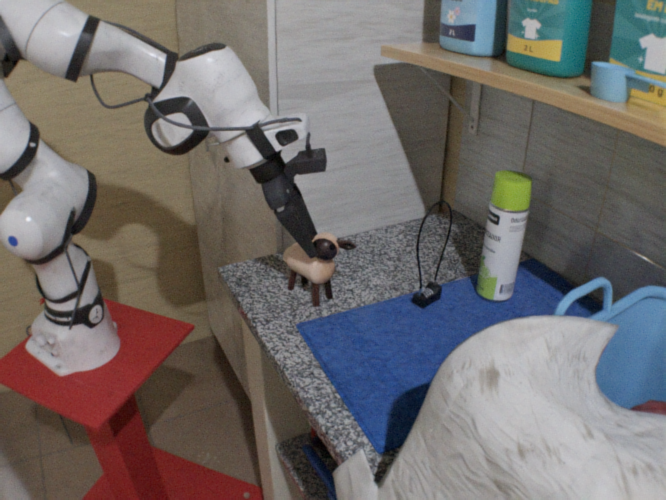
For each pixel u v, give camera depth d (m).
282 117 0.764
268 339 0.818
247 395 1.892
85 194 0.931
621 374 0.606
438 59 0.822
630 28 0.609
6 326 1.730
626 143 0.796
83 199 0.923
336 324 0.848
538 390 0.406
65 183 0.884
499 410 0.395
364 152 1.119
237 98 0.697
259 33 0.944
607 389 0.599
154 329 1.119
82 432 1.684
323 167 0.761
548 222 0.998
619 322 0.553
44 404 0.903
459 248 1.081
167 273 1.973
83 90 1.545
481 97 1.087
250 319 0.865
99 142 1.643
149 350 1.056
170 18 1.580
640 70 0.616
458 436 0.418
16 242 0.780
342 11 0.954
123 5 1.490
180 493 1.481
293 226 0.796
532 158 0.999
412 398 0.699
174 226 1.906
